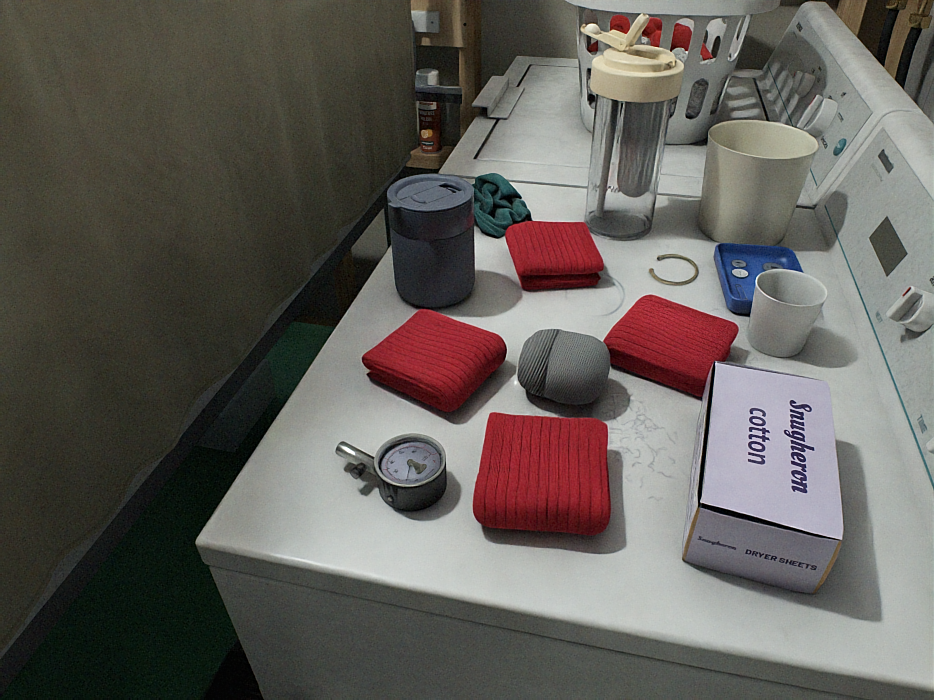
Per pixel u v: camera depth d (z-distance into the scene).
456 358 0.615
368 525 0.516
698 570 0.480
